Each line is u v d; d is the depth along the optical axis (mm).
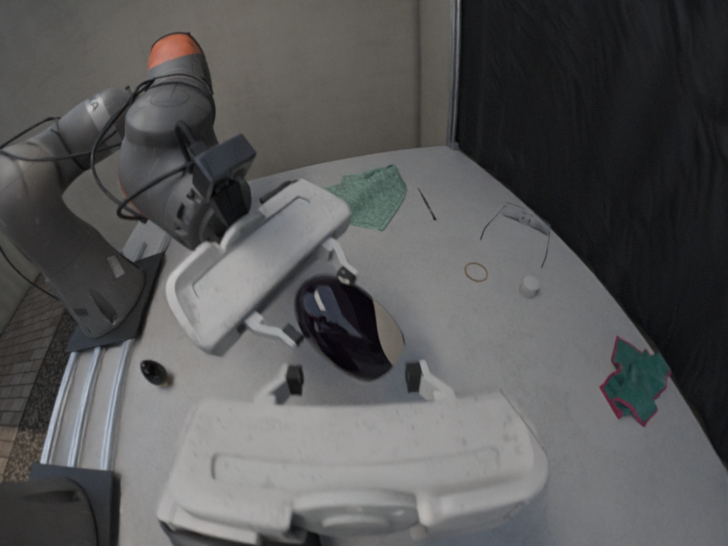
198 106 216
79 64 599
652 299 353
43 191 253
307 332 214
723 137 157
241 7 744
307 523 91
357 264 569
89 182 1009
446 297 495
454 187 762
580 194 492
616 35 248
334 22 904
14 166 194
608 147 376
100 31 553
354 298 216
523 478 86
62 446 269
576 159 478
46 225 272
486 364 398
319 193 279
